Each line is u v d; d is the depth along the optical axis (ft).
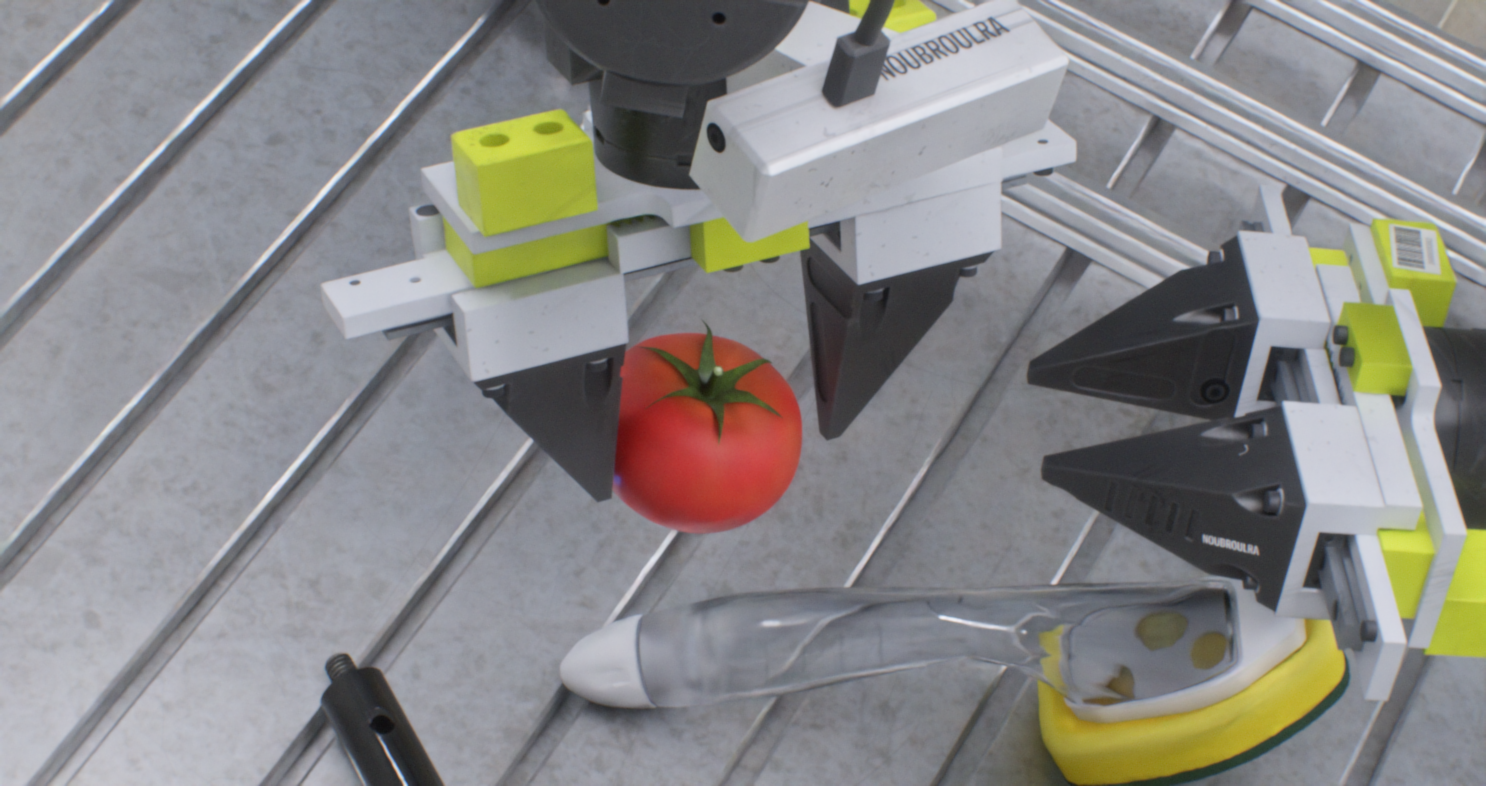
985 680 3.261
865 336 2.590
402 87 3.640
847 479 3.395
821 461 3.404
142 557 3.163
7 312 3.337
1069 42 3.824
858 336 2.584
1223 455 2.544
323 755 3.058
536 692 3.150
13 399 3.257
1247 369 2.707
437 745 3.089
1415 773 3.285
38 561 3.136
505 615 3.202
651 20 2.044
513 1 3.806
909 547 3.352
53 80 3.601
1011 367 3.591
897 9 2.522
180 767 3.018
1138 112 3.840
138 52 3.600
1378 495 2.481
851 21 2.292
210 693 3.078
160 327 3.353
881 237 2.506
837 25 2.287
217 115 3.612
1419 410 2.567
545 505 3.299
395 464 3.296
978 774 3.185
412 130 3.602
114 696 3.082
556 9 2.040
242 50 3.631
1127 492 2.561
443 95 3.648
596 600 3.235
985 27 2.266
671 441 2.575
